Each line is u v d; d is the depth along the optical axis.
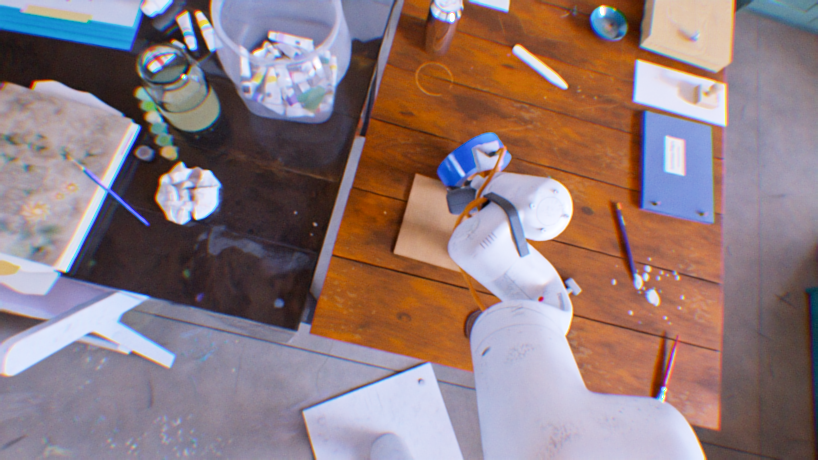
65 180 0.757
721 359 1.700
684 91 1.012
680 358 0.843
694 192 0.932
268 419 1.423
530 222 0.495
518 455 0.271
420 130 0.891
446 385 1.530
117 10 0.890
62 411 1.349
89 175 0.752
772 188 1.946
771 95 2.086
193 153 0.842
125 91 0.855
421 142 0.884
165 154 0.813
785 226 1.903
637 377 0.821
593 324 0.836
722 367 1.692
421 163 0.872
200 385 1.421
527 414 0.285
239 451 1.388
